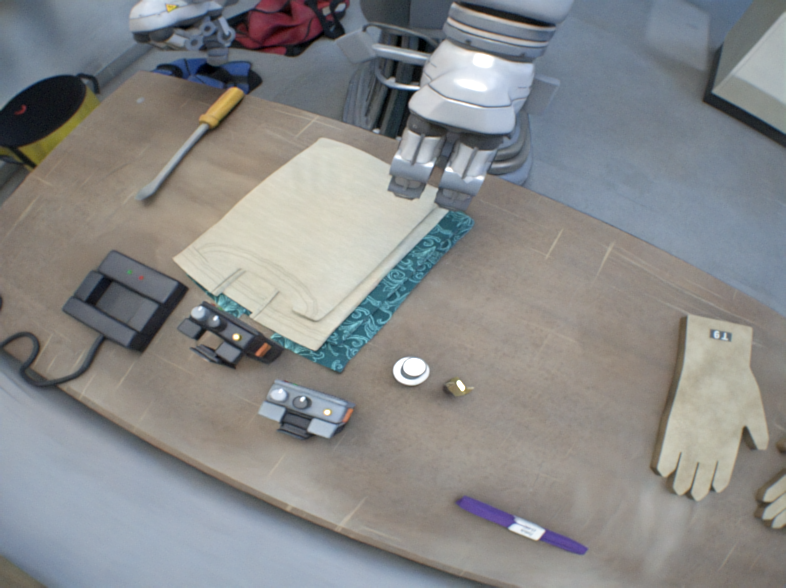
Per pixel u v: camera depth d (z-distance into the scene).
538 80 0.269
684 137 1.450
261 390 0.481
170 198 0.532
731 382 0.478
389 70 0.936
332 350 0.485
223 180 0.539
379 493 0.459
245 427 0.471
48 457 0.321
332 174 0.515
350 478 0.462
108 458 0.399
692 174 1.409
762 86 1.245
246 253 0.495
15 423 0.344
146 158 0.546
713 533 0.449
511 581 0.436
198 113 0.564
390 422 0.477
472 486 0.463
